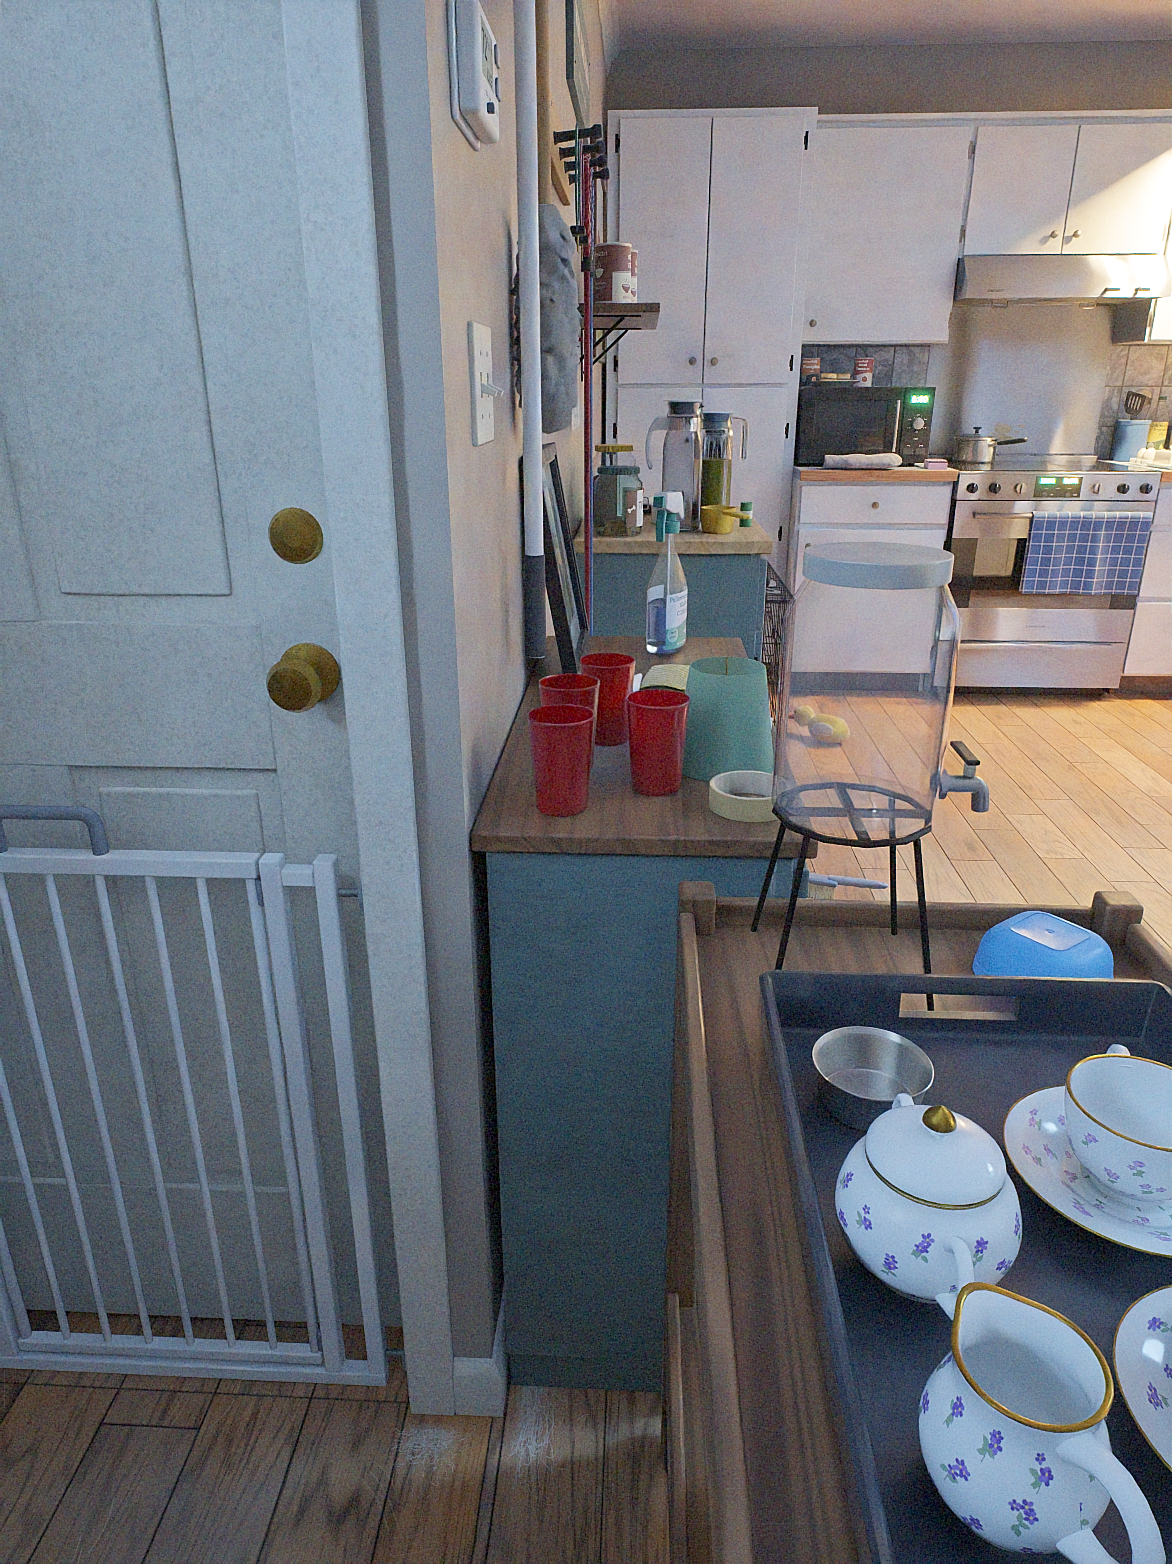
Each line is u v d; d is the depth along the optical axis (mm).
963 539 3954
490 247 1094
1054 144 3748
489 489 1117
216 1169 1317
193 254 926
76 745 1099
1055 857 2788
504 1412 1283
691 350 3934
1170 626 4060
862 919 950
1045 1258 582
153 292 934
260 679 1060
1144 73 3923
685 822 1036
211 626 1042
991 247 3880
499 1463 1223
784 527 4176
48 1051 1251
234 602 1042
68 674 1070
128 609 1050
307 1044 1149
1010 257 3852
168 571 1028
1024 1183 637
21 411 984
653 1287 1229
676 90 4026
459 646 947
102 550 1023
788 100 4017
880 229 3878
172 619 1052
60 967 1205
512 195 1265
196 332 946
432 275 821
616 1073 1118
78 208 912
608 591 2292
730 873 1022
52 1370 1339
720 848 1004
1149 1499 456
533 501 1228
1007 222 3847
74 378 965
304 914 1160
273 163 887
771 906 951
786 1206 630
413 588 914
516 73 1082
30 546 1032
